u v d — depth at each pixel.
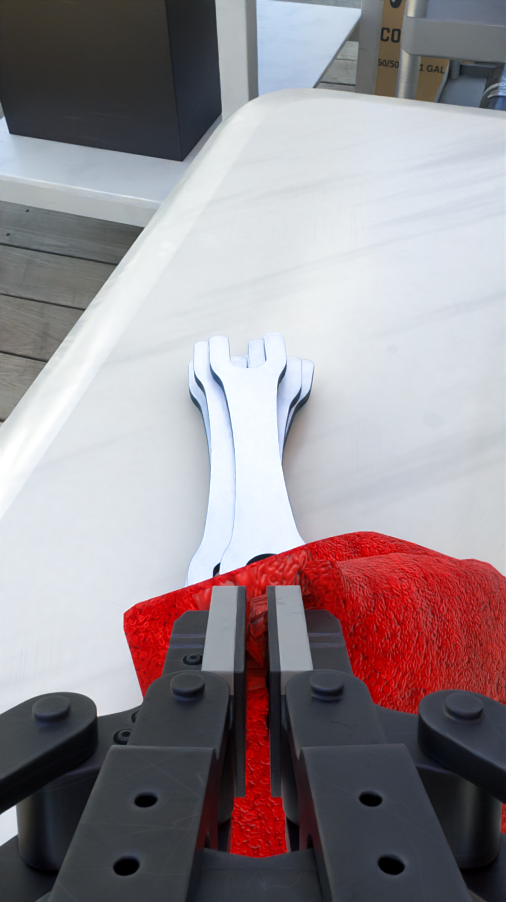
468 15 0.917
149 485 0.295
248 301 0.368
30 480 0.297
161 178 1.212
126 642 0.251
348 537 0.244
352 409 0.319
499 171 0.442
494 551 0.272
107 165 1.244
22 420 0.325
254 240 0.401
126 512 0.286
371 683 0.157
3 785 0.091
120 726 0.109
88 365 0.342
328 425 0.313
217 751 0.095
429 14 0.924
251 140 0.471
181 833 0.074
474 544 0.274
